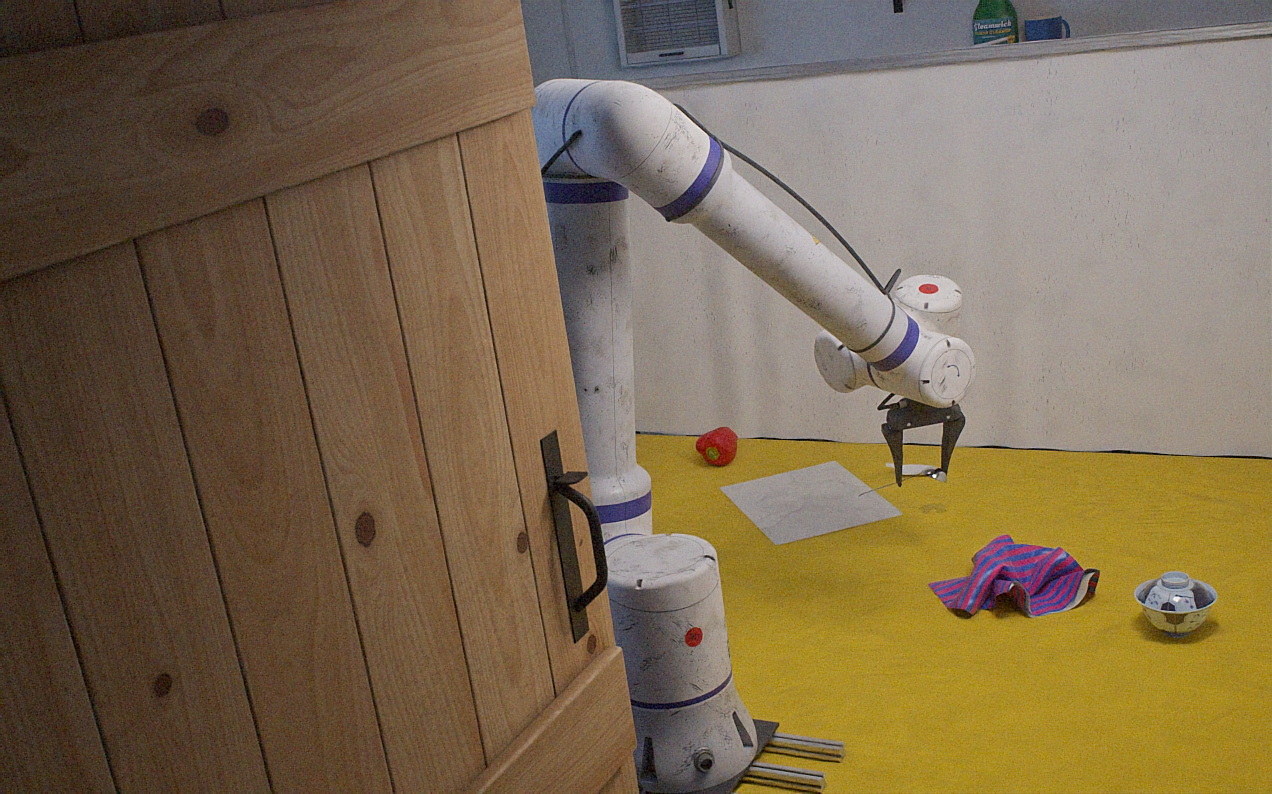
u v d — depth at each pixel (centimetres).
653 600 179.7
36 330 95.4
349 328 123.3
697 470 301.4
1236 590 221.1
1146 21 338.7
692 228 305.8
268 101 111.0
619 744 163.4
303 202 117.8
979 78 267.7
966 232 278.2
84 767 99.8
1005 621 222.0
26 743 95.6
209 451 109.3
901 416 230.0
